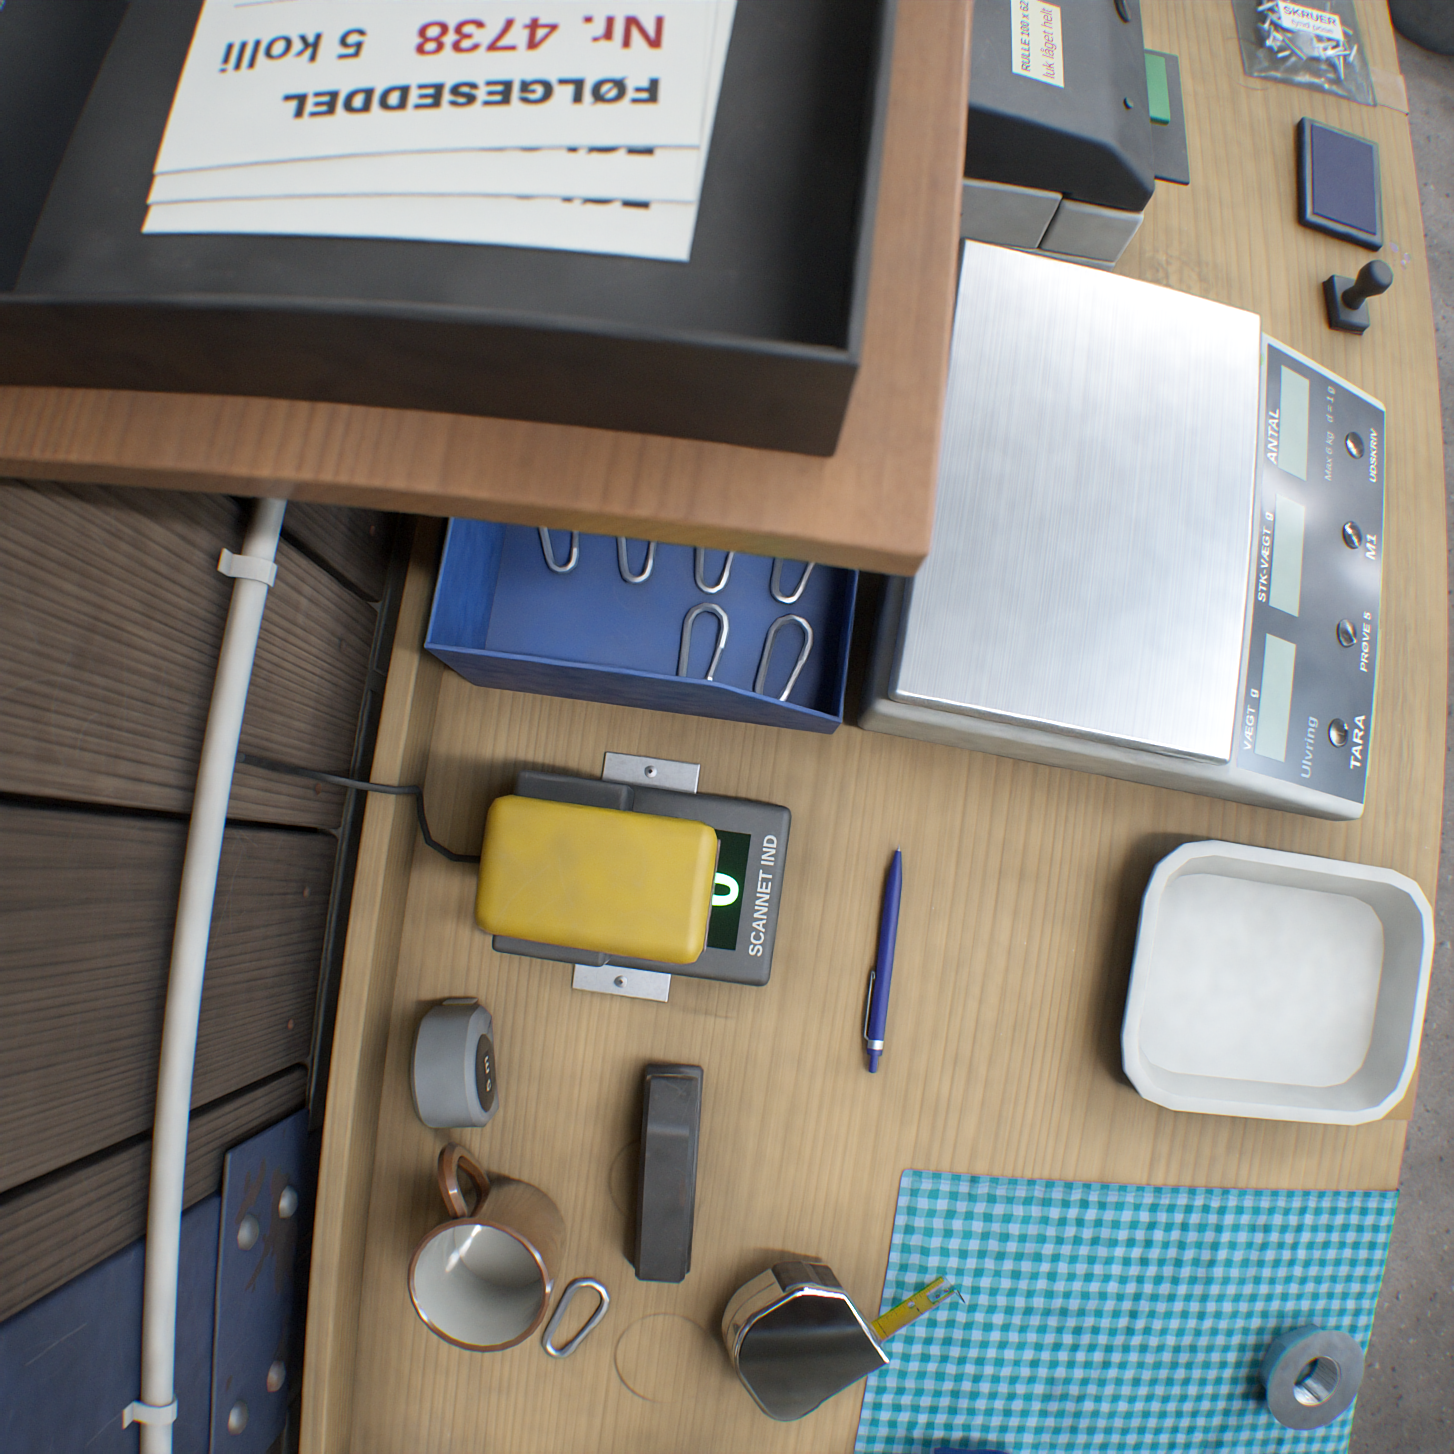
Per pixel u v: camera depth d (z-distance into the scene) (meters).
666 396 0.223
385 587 0.692
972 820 0.676
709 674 0.677
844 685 0.629
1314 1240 0.642
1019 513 0.584
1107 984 0.664
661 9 0.253
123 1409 0.400
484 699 0.682
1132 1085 0.656
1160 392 0.595
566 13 0.253
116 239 0.249
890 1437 0.624
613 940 0.481
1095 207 0.644
